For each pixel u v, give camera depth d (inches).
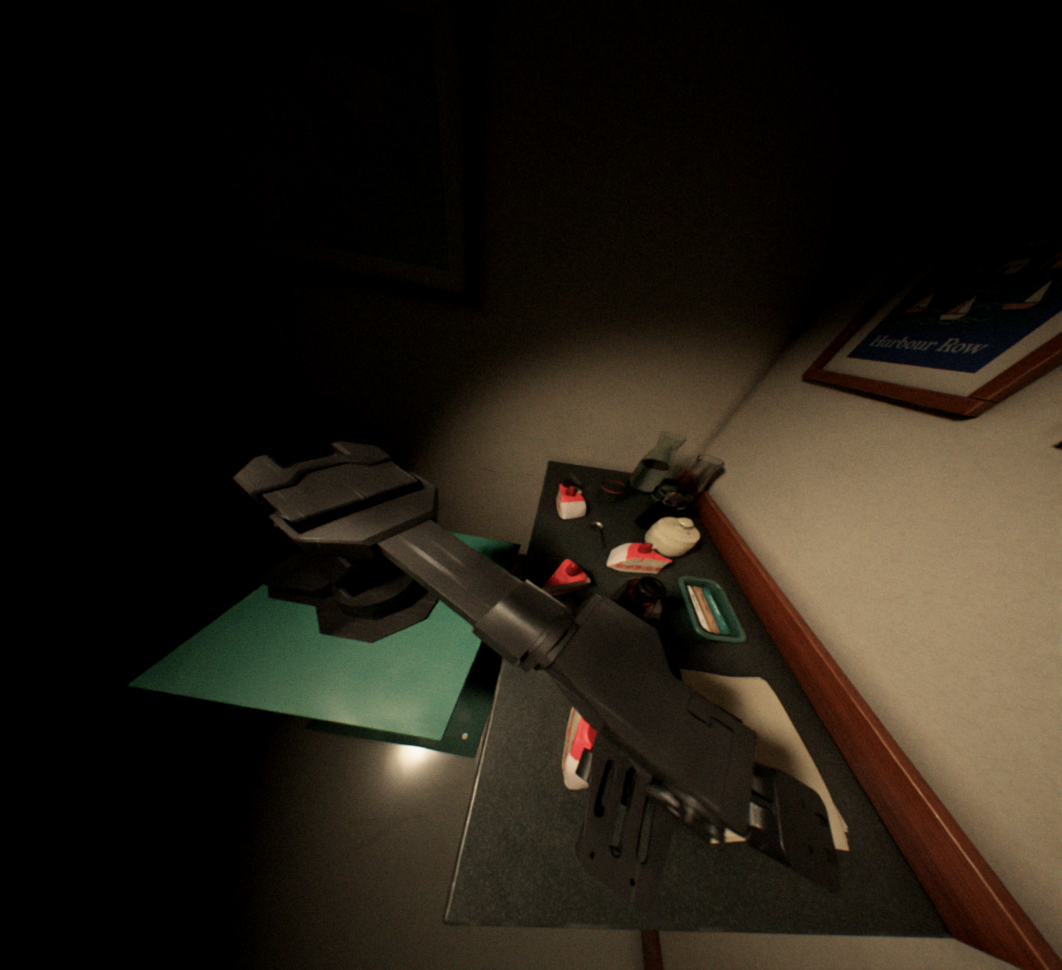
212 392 32.84
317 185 19.29
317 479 8.03
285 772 30.02
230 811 27.35
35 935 21.21
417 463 39.79
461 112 16.67
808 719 14.76
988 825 10.15
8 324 28.19
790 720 13.45
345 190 19.40
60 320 27.58
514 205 19.72
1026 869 9.30
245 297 25.10
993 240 13.43
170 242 22.43
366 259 22.23
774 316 23.84
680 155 17.62
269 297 24.99
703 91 15.85
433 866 26.53
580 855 6.23
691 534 22.18
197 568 45.69
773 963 15.38
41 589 41.29
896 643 13.67
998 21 13.88
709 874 9.90
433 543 7.49
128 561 46.96
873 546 15.51
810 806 6.62
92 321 27.48
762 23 14.27
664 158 17.74
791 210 19.12
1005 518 11.41
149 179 19.29
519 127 17.16
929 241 15.66
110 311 26.67
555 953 23.84
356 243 21.52
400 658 17.05
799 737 12.90
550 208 19.73
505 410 32.37
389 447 37.79
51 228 21.92
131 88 16.71
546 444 35.81
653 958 23.16
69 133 18.40
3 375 32.76
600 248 21.18
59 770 27.81
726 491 28.79
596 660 5.62
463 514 48.64
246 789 28.65
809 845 6.07
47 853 24.05
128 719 31.51
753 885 9.85
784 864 5.75
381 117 16.96
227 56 15.69
